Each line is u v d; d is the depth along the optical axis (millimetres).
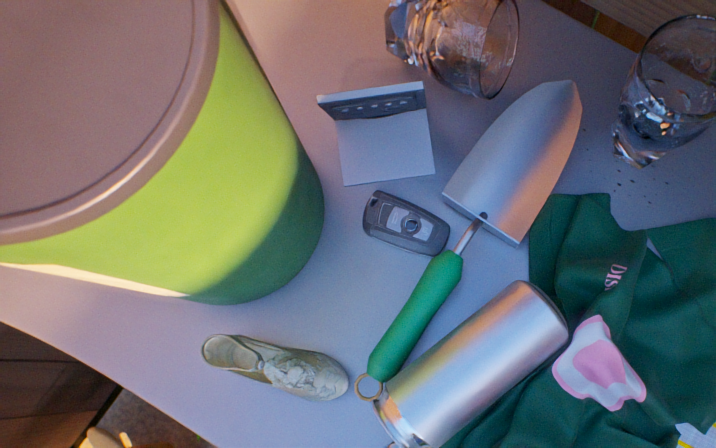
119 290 400
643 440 367
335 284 401
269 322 397
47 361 1008
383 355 365
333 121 419
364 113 391
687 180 414
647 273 397
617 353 351
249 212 276
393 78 424
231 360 391
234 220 268
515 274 403
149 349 394
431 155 413
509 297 341
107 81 188
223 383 391
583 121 420
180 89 186
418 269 403
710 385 378
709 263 392
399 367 374
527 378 358
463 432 378
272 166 281
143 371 392
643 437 385
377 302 400
